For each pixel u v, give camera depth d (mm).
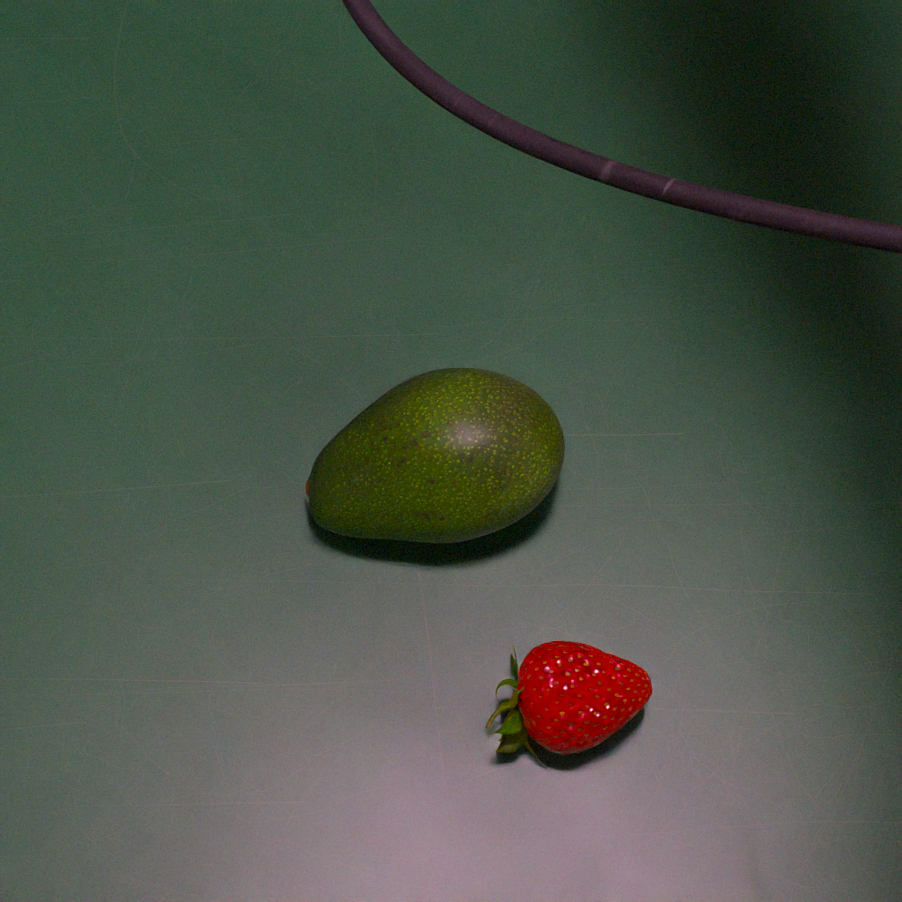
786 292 828
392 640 782
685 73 860
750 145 849
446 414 747
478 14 868
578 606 787
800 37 866
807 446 807
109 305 826
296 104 855
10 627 783
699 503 800
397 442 750
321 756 768
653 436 808
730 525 797
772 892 752
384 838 758
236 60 861
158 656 780
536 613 786
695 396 814
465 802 763
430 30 866
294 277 830
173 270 830
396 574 790
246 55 862
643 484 802
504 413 749
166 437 808
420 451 746
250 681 777
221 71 860
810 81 859
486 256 833
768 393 814
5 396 813
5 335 821
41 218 838
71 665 779
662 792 764
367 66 860
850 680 778
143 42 864
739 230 837
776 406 813
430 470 746
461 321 824
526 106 855
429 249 834
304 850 757
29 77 859
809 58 862
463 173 845
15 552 793
